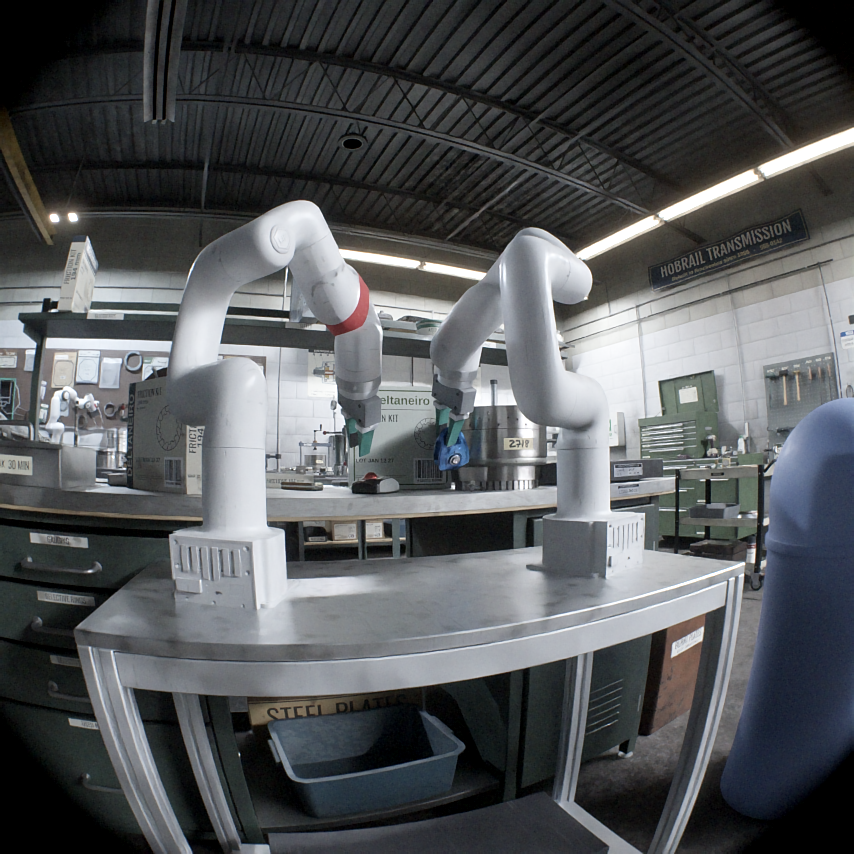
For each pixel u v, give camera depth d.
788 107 2.907
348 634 0.412
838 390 3.448
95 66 2.367
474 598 0.543
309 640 0.388
